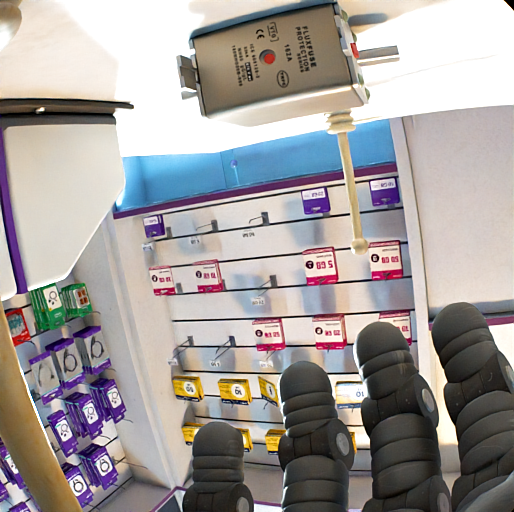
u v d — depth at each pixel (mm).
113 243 1680
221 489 93
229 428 103
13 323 1339
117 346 1742
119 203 1693
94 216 197
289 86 129
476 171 1129
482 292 1188
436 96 343
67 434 1459
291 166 1559
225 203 1710
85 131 194
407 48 183
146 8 104
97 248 1676
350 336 1598
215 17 122
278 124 411
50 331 1630
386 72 235
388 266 1385
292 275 1644
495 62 206
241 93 134
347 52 115
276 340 1612
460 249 1195
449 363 88
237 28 130
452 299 1232
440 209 1197
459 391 83
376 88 285
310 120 417
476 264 1182
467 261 1192
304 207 1464
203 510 91
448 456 1517
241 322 1776
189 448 1925
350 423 1668
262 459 1885
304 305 1649
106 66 146
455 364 87
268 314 1718
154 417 1793
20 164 159
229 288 1766
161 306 1873
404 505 75
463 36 158
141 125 283
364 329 111
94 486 1684
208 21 124
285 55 128
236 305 1769
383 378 101
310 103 141
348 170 299
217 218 1724
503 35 145
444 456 1524
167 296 1903
